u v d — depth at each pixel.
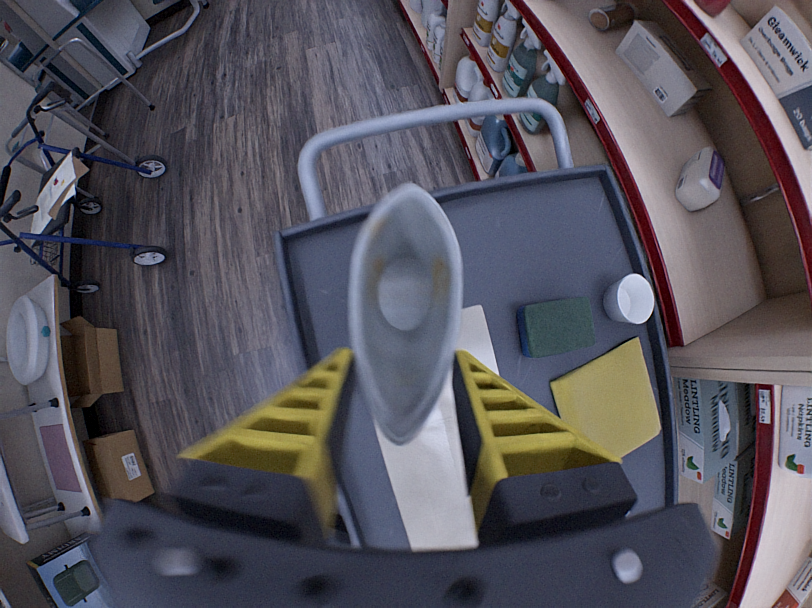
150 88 1.443
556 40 0.515
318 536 0.067
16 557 0.369
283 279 0.393
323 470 0.078
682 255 0.462
